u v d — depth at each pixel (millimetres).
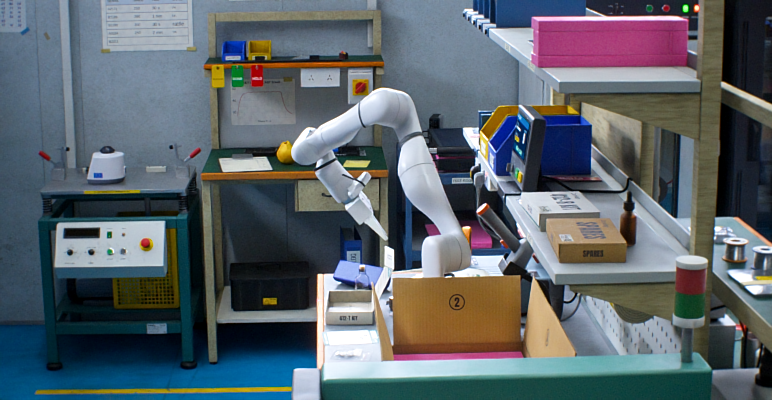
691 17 5361
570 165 3282
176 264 5806
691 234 2439
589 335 3452
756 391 2661
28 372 5673
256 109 6102
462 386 2097
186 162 6191
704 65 2345
